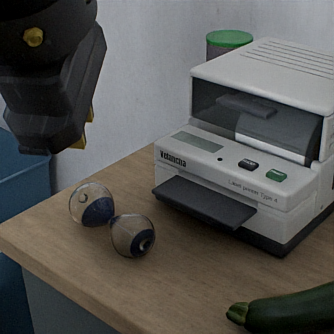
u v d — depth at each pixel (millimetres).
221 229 696
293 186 622
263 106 660
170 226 714
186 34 1050
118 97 1242
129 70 1187
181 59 1082
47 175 1456
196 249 674
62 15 352
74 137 430
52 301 716
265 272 638
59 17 351
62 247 680
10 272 1477
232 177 650
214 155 682
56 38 361
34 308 771
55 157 1498
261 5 924
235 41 825
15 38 350
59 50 370
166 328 569
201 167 676
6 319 1527
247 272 638
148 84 1166
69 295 643
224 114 792
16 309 1542
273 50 776
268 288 616
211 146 700
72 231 707
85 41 431
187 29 1044
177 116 1148
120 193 778
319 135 725
